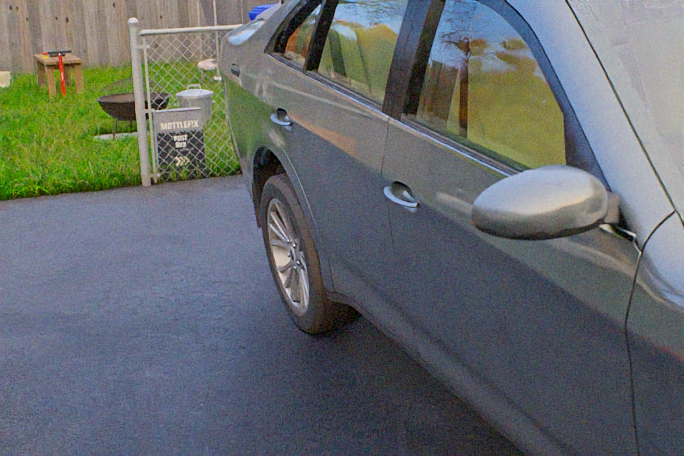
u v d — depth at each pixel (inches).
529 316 89.77
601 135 80.03
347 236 130.08
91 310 174.10
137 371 146.97
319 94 129.42
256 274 190.96
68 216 241.55
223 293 180.58
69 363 150.90
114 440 125.68
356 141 118.83
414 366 145.14
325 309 149.91
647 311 73.50
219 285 185.19
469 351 104.53
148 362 150.18
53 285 188.76
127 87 473.98
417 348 120.28
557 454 94.39
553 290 84.19
